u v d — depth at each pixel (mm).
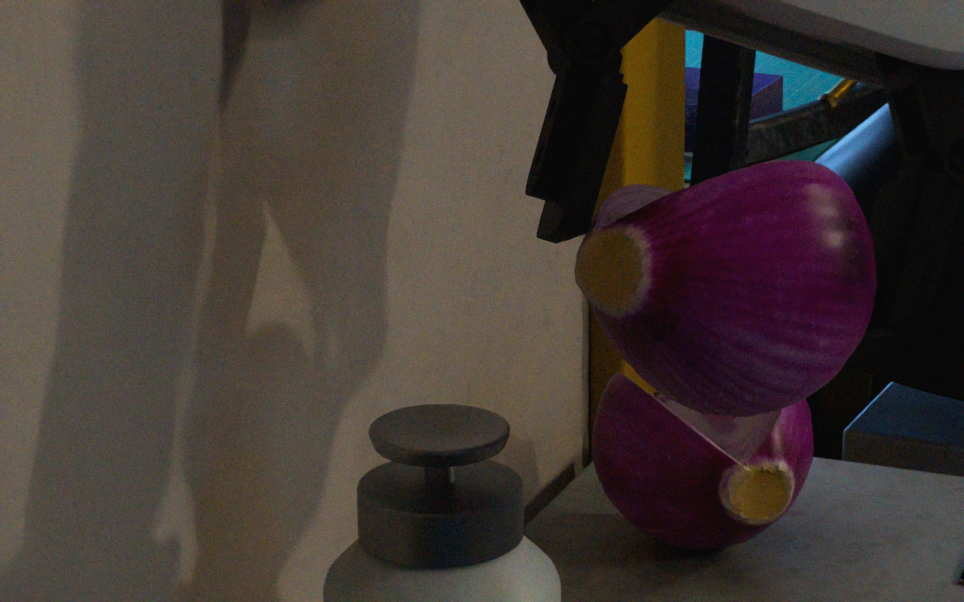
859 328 658
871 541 892
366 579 698
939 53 666
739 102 1209
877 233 686
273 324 755
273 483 766
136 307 683
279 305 757
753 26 705
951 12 665
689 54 2139
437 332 863
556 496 933
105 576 683
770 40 705
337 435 802
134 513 693
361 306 808
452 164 860
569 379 980
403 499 696
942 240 674
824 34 665
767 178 648
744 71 1205
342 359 799
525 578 700
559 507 923
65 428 657
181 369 708
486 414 711
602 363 995
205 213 711
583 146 652
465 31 858
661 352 651
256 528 759
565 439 983
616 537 897
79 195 651
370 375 819
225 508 740
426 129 838
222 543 740
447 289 867
